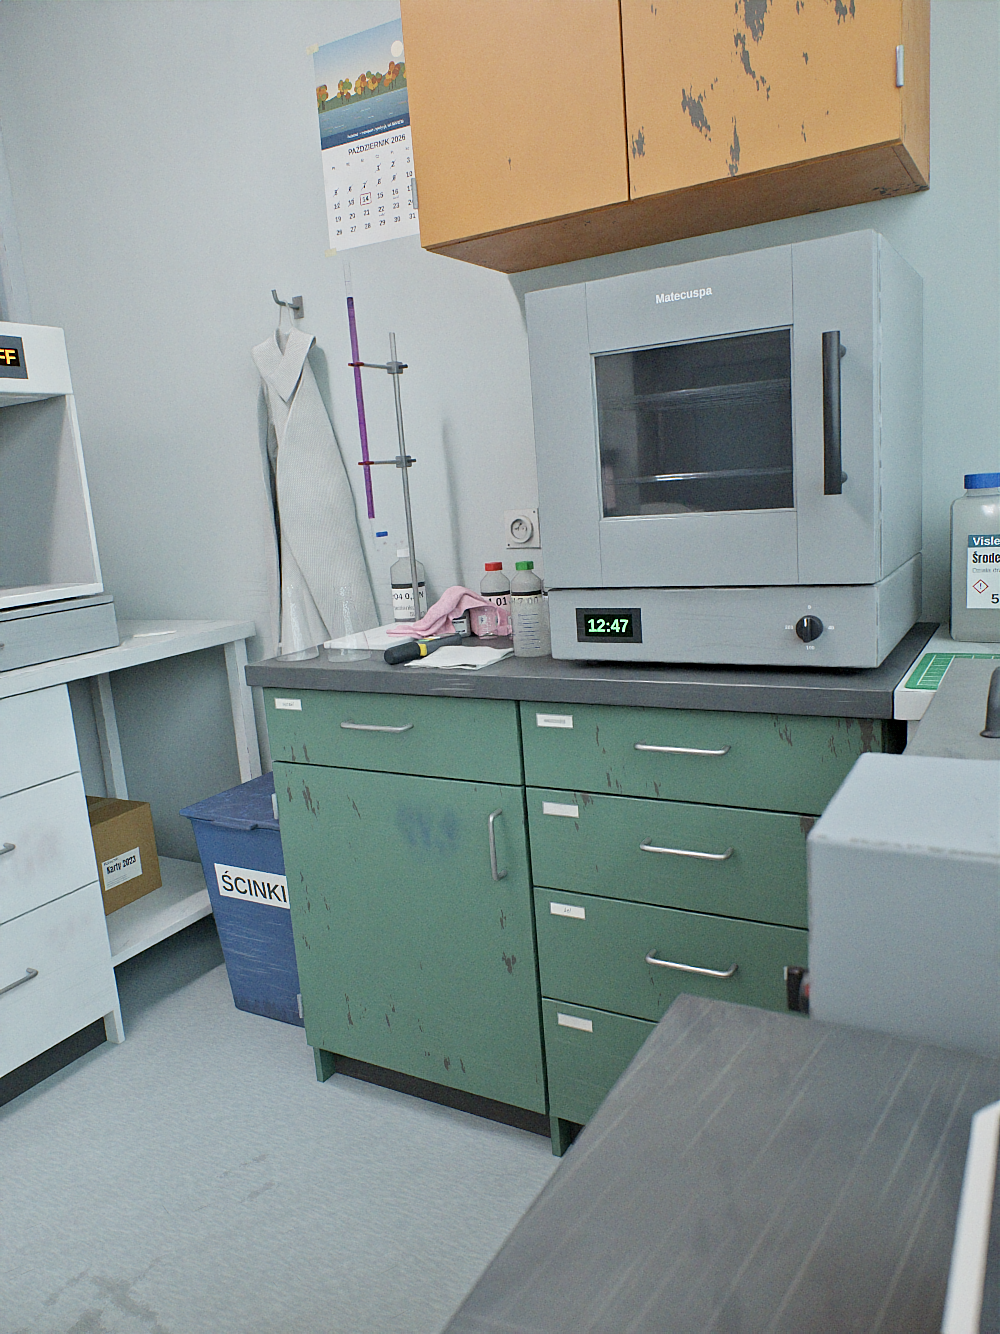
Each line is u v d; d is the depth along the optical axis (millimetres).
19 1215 1715
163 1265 1577
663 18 1450
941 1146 433
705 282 1322
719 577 1395
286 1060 2126
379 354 2200
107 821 2480
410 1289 1492
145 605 2759
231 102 2264
